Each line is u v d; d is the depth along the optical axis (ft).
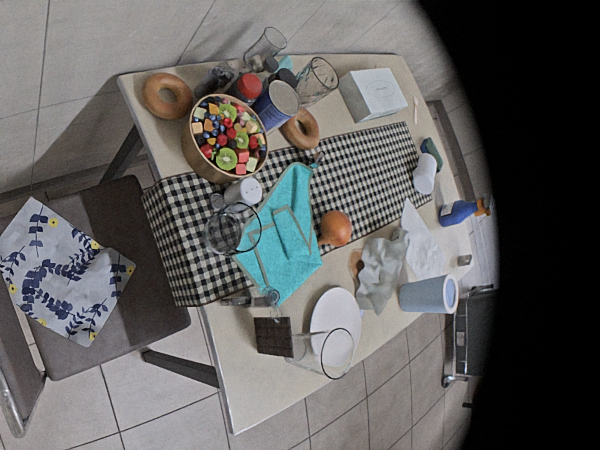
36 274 3.254
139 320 3.259
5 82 2.329
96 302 3.230
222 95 2.237
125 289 3.284
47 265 3.289
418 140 2.534
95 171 4.837
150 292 3.283
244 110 2.212
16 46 1.985
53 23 1.856
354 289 2.368
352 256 2.393
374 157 2.485
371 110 2.286
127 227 3.338
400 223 2.433
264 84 2.390
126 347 3.235
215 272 2.366
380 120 2.535
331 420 4.637
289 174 2.436
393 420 4.616
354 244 2.404
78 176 4.847
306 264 2.353
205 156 2.188
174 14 1.953
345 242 2.203
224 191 2.408
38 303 3.219
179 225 2.394
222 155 2.147
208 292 2.345
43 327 3.246
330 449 4.586
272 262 2.361
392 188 2.460
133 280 3.292
